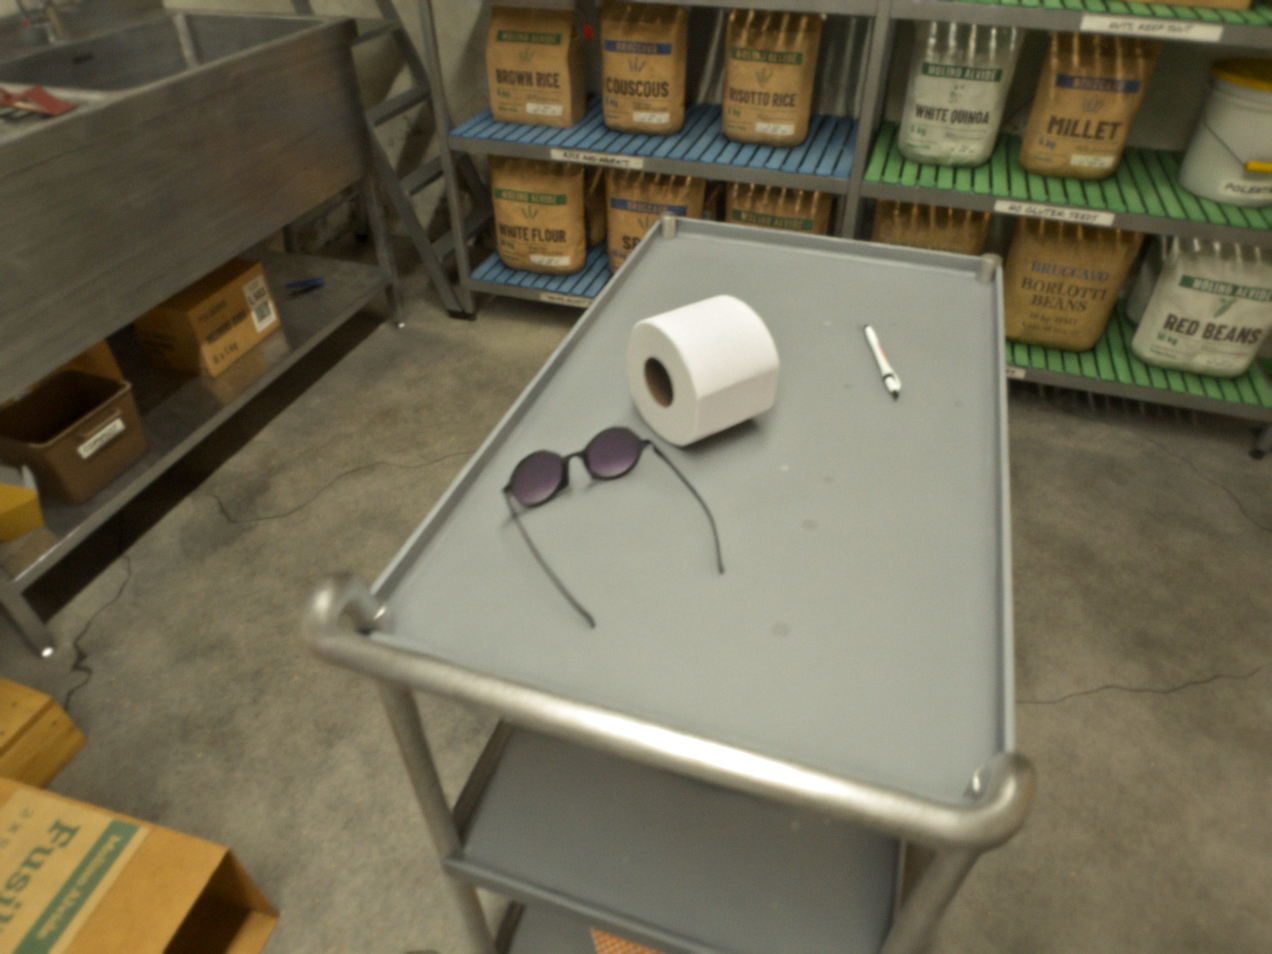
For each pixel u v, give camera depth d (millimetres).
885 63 2208
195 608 1706
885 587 614
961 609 597
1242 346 1988
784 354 871
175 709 1514
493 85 2259
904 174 1984
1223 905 1230
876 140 2340
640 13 2051
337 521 1911
